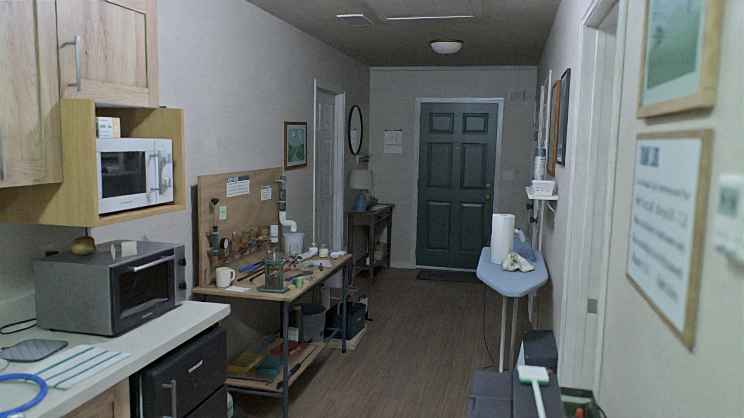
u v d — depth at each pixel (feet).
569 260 7.601
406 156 22.570
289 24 14.232
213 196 10.489
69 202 5.893
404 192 22.759
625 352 3.949
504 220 10.562
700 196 2.477
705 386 2.396
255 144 12.675
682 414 2.673
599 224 7.437
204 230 10.236
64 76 5.808
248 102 12.234
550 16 12.728
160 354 6.023
